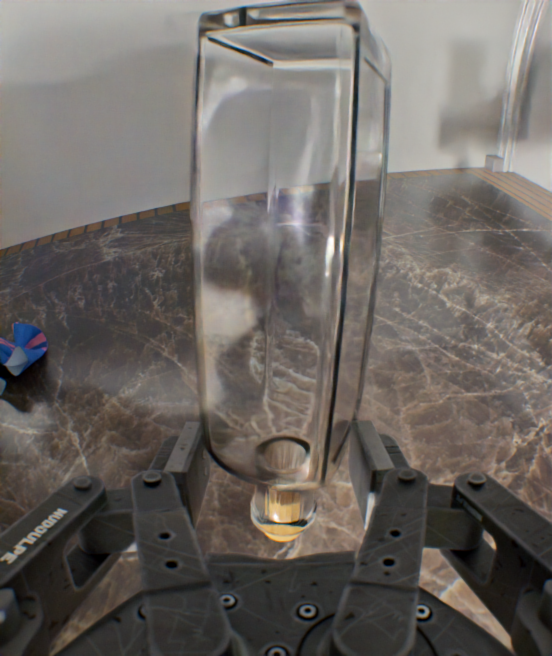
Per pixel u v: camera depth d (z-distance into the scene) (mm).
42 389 418
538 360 421
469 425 362
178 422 384
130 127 688
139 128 695
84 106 634
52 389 418
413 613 51
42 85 585
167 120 704
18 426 374
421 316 494
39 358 459
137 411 395
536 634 59
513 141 908
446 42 749
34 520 79
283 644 54
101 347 472
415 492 96
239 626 58
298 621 59
